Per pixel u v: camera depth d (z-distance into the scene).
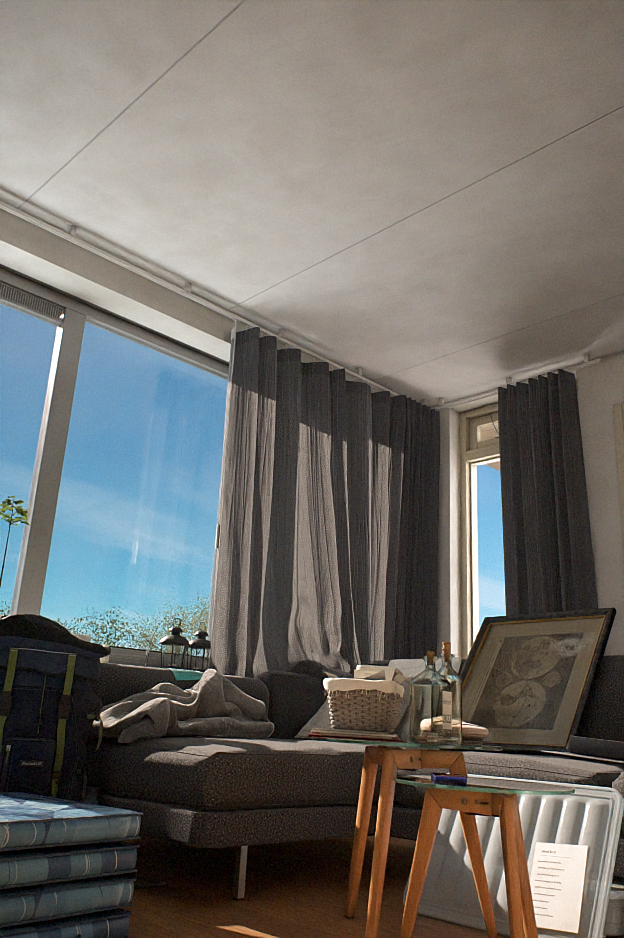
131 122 3.009
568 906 1.972
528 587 4.435
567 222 3.457
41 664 2.381
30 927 1.639
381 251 3.739
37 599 3.549
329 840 3.572
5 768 2.238
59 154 3.202
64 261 3.715
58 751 2.348
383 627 4.602
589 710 3.022
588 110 2.835
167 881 2.495
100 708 2.468
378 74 2.728
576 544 4.297
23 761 2.256
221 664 3.758
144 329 4.247
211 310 4.306
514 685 3.223
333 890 2.492
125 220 3.607
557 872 2.049
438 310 4.236
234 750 2.337
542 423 4.588
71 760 2.356
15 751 2.261
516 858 1.700
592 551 4.343
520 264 3.784
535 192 3.277
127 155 3.187
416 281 3.973
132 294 3.955
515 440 4.740
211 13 2.526
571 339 4.469
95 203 3.498
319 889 2.496
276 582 4.103
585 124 2.901
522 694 3.157
